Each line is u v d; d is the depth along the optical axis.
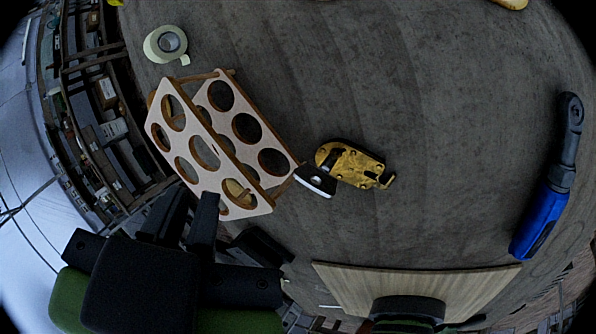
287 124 0.201
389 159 0.175
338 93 0.158
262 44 0.154
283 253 0.369
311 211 0.270
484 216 0.152
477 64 0.086
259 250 0.373
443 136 0.137
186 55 0.190
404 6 0.085
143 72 0.248
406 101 0.136
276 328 0.053
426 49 0.102
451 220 0.177
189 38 0.176
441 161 0.150
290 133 0.207
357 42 0.123
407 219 0.205
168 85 0.123
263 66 0.169
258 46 0.157
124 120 1.573
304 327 3.922
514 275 0.147
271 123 0.209
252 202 0.321
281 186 0.180
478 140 0.121
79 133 0.991
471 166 0.136
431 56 0.103
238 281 0.066
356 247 0.277
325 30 0.125
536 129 0.079
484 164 0.128
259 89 0.188
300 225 0.302
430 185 0.168
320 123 0.184
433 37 0.092
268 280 0.070
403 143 0.159
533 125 0.079
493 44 0.066
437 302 0.254
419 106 0.133
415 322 0.242
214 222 0.094
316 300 0.545
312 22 0.124
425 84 0.120
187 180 0.202
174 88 0.122
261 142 0.200
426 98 0.126
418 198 0.183
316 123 0.186
